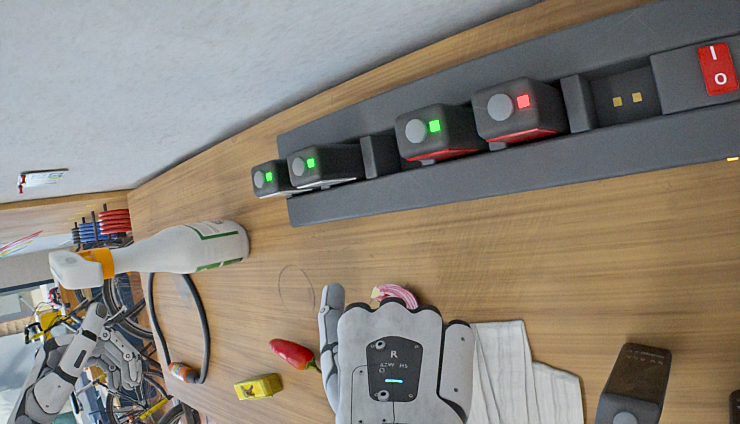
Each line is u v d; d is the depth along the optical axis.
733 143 0.158
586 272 0.257
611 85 0.221
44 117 0.321
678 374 0.219
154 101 0.365
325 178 0.289
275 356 0.506
